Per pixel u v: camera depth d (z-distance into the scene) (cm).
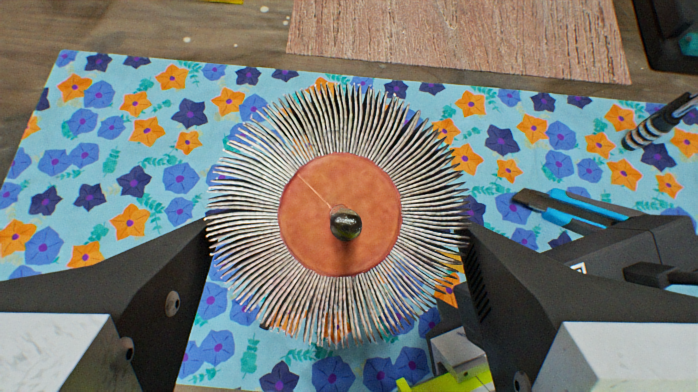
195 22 45.7
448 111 42.4
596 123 42.6
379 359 33.0
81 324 6.5
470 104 42.9
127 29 44.9
